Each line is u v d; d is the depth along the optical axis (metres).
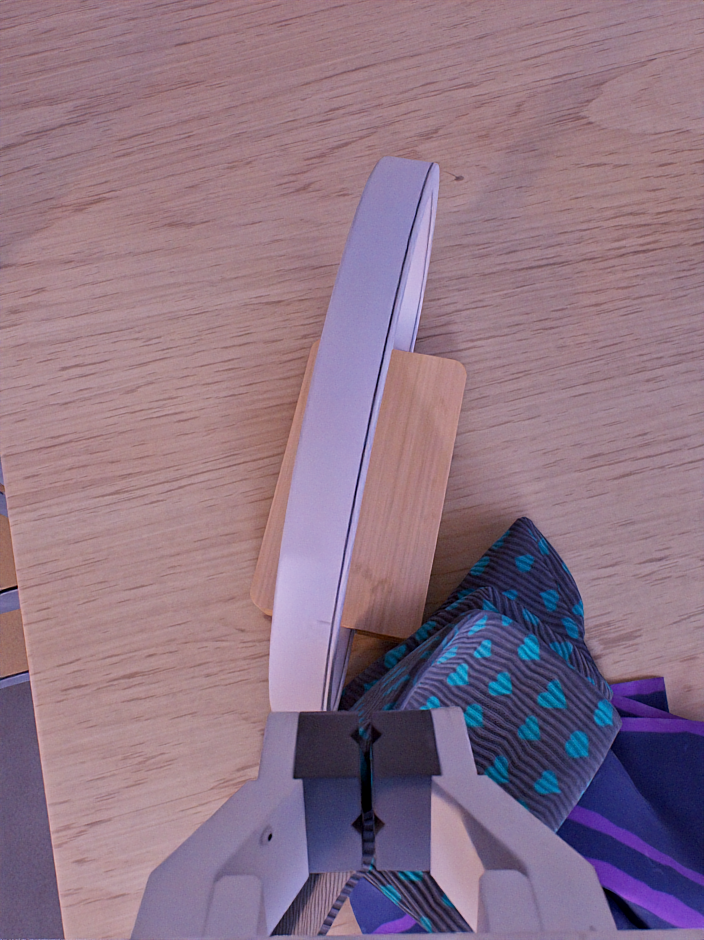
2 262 0.335
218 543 0.293
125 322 0.323
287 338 0.318
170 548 0.293
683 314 0.315
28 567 0.293
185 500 0.299
